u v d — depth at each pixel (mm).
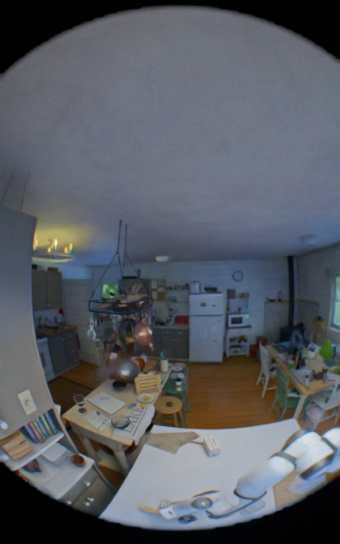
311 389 1100
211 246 2704
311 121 326
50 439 363
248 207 1207
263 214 1321
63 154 525
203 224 1644
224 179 851
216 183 899
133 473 428
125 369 1291
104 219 1388
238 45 126
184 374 2384
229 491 267
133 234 1921
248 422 1540
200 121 455
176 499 243
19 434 225
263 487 116
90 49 109
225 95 326
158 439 763
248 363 3426
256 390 2297
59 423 462
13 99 138
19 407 299
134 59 188
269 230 1768
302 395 1163
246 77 239
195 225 1675
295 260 4117
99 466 705
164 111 407
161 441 744
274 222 1495
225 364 3549
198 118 440
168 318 4386
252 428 789
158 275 4755
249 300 4282
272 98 293
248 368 3183
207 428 1557
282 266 4181
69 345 2986
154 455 608
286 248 2794
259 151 584
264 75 212
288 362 1712
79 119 369
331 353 1263
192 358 3694
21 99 162
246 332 3775
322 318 2758
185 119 447
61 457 353
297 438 227
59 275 3361
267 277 4240
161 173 800
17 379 356
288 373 1568
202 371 3308
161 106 383
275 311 4099
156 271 4773
